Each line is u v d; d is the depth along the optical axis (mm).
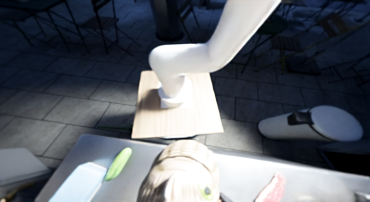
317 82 1635
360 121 1343
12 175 785
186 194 59
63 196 241
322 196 284
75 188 248
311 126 719
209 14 2558
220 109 1355
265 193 275
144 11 2518
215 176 90
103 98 1372
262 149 1144
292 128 847
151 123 417
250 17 123
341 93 1545
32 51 1740
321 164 1093
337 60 1900
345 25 991
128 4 2663
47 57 1687
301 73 1713
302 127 774
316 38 2219
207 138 1178
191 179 65
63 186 249
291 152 1139
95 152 315
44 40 1883
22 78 1477
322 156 1111
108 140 332
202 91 499
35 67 1580
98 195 269
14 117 1216
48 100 1331
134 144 329
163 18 1652
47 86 1428
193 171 69
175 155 92
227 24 150
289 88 1556
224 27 159
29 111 1256
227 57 202
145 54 1799
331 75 1717
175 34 1942
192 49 220
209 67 240
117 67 1637
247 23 130
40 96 1354
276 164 318
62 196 240
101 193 271
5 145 1078
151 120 423
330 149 1034
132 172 295
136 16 2394
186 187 61
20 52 1719
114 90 1435
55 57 1693
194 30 1400
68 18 2256
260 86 1556
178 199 58
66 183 252
